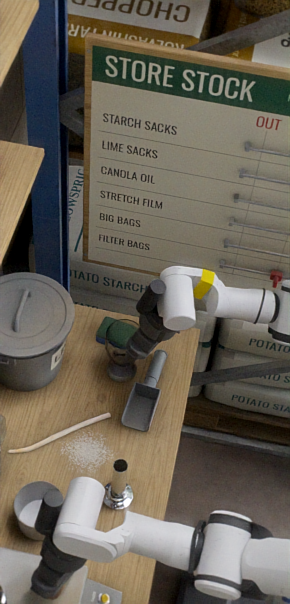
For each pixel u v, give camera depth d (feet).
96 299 8.256
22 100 7.835
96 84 5.402
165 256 6.593
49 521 4.759
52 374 6.487
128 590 5.649
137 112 5.516
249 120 5.386
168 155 5.758
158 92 5.355
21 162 5.412
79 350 6.792
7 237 5.019
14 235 8.577
